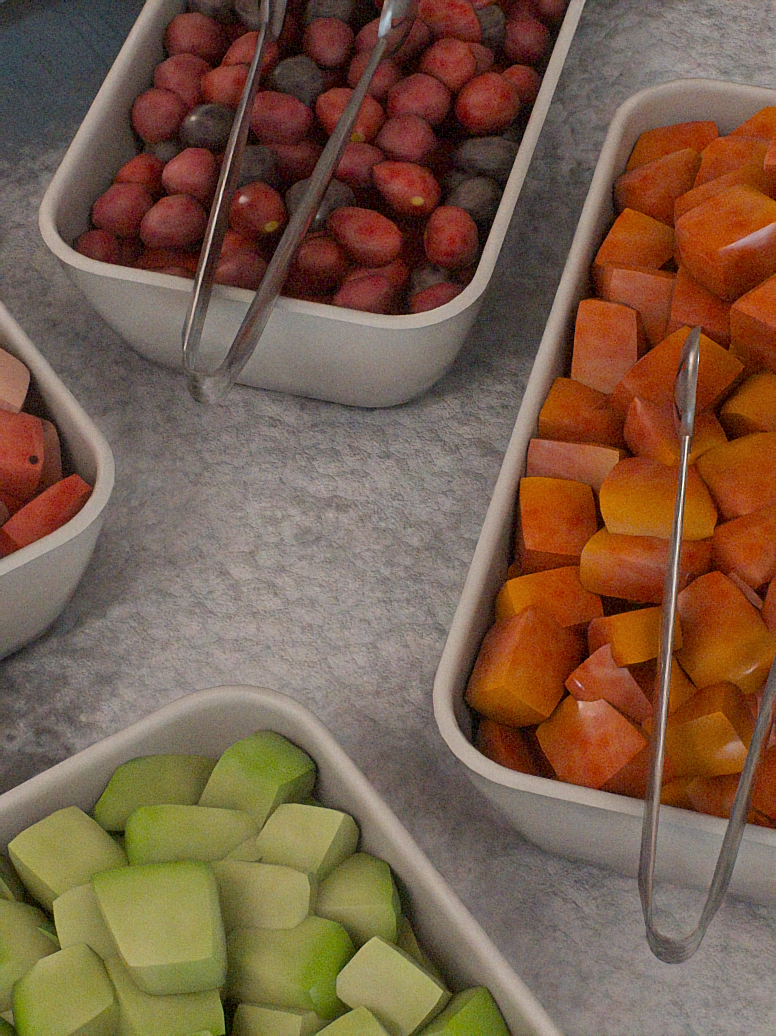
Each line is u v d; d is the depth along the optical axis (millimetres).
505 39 921
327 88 904
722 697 688
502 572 753
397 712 789
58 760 780
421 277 844
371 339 811
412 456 860
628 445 765
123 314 843
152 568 830
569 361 814
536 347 892
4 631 776
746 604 707
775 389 761
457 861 753
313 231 845
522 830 726
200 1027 633
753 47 999
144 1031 632
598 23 1011
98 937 652
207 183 850
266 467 858
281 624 813
